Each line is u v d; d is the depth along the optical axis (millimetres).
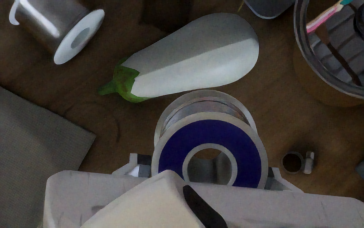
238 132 487
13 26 852
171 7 859
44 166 816
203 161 559
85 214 421
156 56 788
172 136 488
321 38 709
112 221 343
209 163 554
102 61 846
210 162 556
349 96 735
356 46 706
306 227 444
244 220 416
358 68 704
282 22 858
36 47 848
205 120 485
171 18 856
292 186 498
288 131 835
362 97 693
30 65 844
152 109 837
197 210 342
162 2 860
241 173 494
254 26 857
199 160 559
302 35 717
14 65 844
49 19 783
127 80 793
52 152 819
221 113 485
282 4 843
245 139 489
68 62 846
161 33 853
